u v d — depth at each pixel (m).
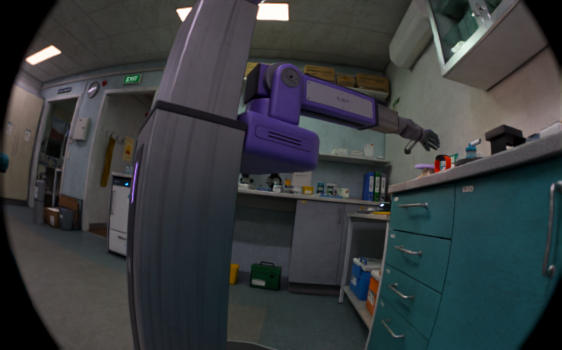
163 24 2.434
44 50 2.286
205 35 0.482
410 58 2.077
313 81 0.733
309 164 0.622
